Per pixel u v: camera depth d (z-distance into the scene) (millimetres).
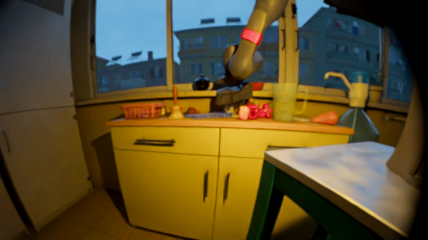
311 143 512
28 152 763
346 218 105
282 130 531
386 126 639
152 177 754
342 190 118
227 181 614
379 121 652
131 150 740
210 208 722
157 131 669
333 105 738
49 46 794
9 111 621
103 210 1141
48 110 889
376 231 73
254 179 619
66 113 1046
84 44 1139
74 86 1304
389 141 653
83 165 1251
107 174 1387
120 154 766
